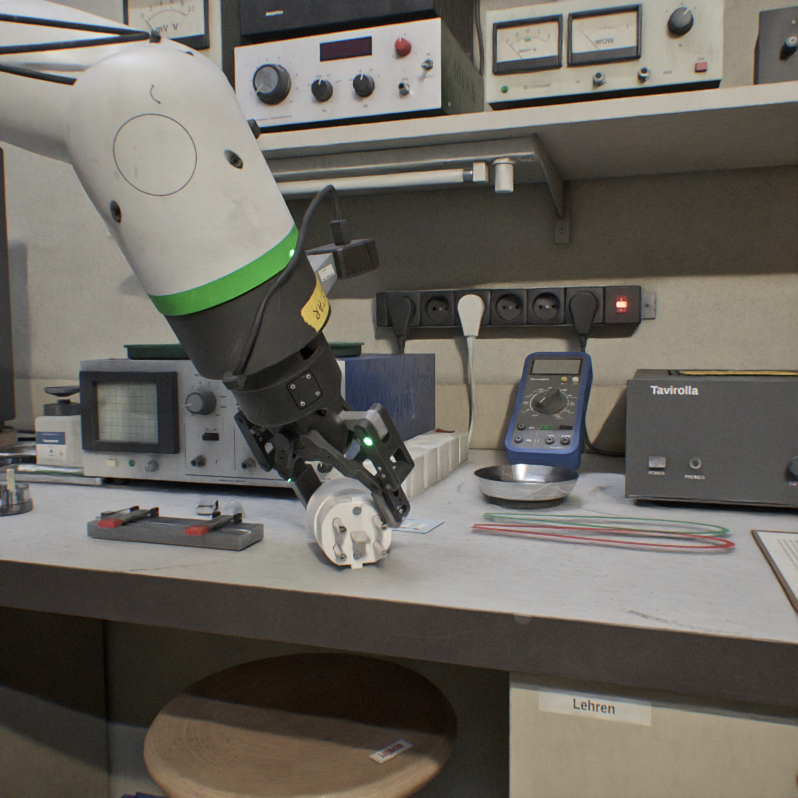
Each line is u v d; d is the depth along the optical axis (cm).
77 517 74.5
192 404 81.9
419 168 93.2
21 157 142.5
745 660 43.8
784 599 49.9
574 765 50.0
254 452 60.8
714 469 73.8
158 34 48.6
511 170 88.6
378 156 91.9
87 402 87.3
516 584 53.4
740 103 75.7
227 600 54.2
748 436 72.7
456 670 123.5
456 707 124.0
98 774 142.7
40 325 144.0
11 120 50.9
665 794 48.3
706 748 47.3
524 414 99.5
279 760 75.3
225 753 76.6
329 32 91.9
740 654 43.8
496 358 117.7
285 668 96.0
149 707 142.8
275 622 53.1
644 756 48.5
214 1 94.3
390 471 52.4
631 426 75.9
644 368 111.1
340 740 79.1
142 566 58.3
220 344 47.1
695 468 74.2
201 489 87.9
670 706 47.8
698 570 56.2
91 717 140.7
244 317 46.2
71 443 99.5
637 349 111.2
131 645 143.0
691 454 74.4
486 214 116.5
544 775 50.6
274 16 91.2
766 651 43.4
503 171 88.3
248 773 72.8
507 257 116.0
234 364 47.8
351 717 83.9
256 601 53.4
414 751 76.3
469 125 84.1
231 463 83.4
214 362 48.1
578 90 81.3
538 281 114.9
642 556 59.9
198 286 44.8
